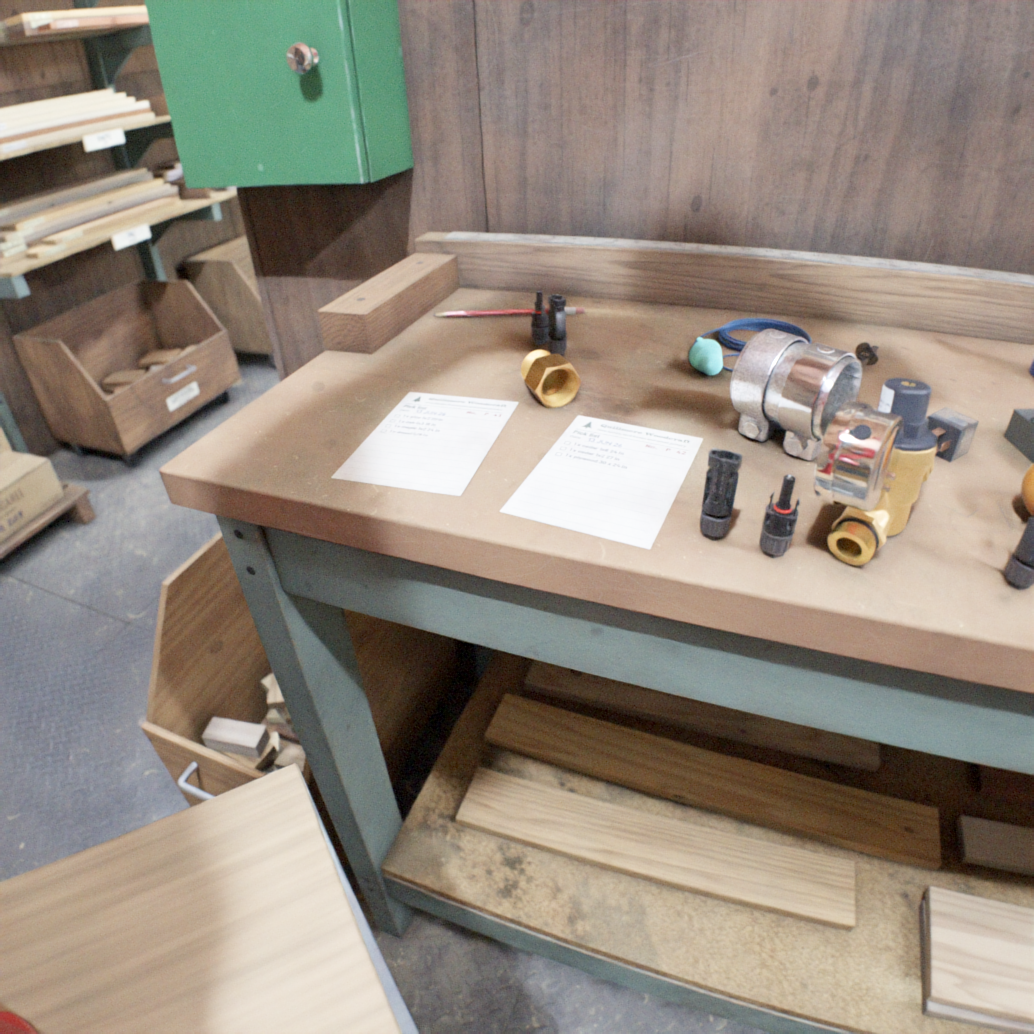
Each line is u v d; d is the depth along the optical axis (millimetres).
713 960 763
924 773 942
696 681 463
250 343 2861
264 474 522
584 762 989
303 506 491
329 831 972
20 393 2253
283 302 1091
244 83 766
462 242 839
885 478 356
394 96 808
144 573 1813
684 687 471
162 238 2711
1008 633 342
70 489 2013
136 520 2029
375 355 705
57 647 1587
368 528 477
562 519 452
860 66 640
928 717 404
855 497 347
